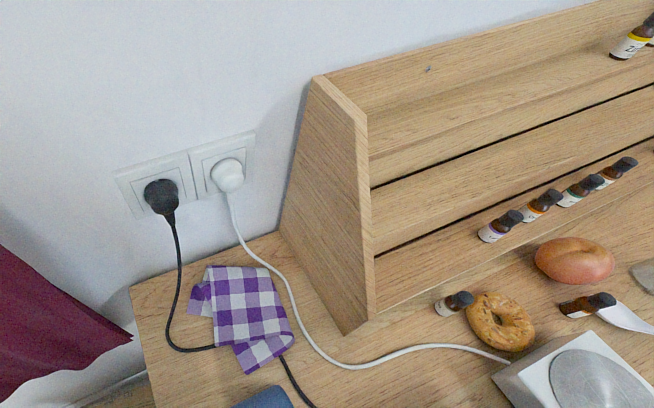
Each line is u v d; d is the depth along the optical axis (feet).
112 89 0.801
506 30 1.142
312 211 1.297
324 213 1.204
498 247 1.454
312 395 1.316
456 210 1.379
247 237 1.826
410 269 1.397
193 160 1.083
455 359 1.387
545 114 1.480
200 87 0.900
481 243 1.468
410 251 1.450
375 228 1.220
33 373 1.760
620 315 1.468
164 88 0.858
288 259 1.691
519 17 1.224
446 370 1.362
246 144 1.127
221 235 1.677
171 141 1.017
